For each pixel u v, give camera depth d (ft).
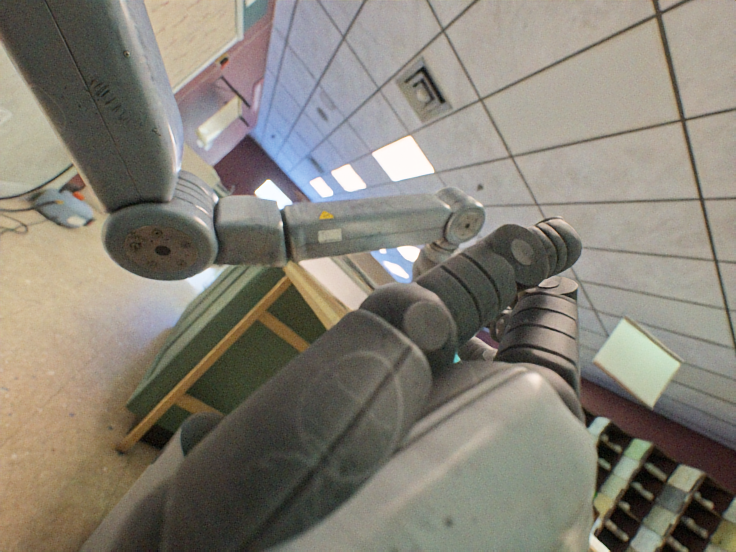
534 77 6.933
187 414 3.658
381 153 14.969
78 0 0.667
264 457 0.167
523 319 0.334
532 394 0.218
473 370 0.246
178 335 4.497
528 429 0.198
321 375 0.205
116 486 2.945
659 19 4.853
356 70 11.289
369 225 1.430
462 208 1.545
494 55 7.190
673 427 14.932
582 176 8.046
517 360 0.279
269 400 0.198
